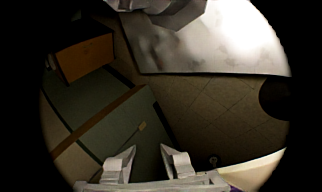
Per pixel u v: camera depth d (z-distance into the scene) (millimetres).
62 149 854
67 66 1018
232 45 250
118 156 141
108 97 1461
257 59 235
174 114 1573
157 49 379
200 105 1207
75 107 1261
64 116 1162
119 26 1182
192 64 340
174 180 103
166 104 1541
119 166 114
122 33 1221
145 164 1484
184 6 247
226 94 963
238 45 242
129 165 155
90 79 1548
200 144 1648
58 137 1022
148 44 387
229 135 1217
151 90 1547
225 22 230
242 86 842
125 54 1409
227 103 1007
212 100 1083
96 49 1196
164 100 1513
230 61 274
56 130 1052
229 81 882
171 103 1467
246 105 909
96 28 1212
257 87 778
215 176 106
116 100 1423
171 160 133
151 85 1482
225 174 329
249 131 1033
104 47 1271
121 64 1587
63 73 1002
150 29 347
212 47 279
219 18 231
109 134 1129
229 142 1280
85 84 1479
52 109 1158
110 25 1247
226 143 1319
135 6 192
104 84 1563
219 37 256
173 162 126
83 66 1184
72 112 1217
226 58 275
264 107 814
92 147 1001
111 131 1145
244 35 223
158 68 428
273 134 891
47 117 1087
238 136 1150
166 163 162
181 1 213
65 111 1197
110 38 1260
